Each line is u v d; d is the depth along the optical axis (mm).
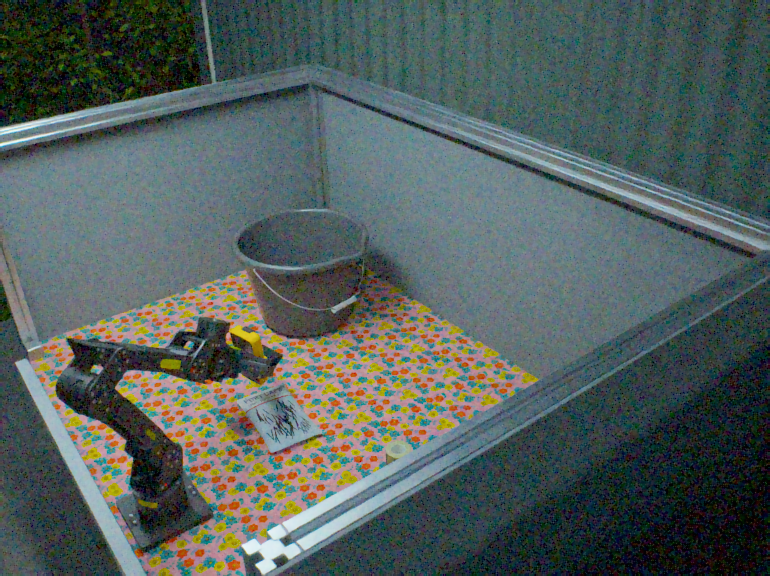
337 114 2051
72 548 2232
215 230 2091
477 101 1713
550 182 1482
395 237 2018
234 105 1971
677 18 1249
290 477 1465
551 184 1482
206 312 2007
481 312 1813
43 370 1793
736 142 1241
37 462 2561
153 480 1323
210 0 2615
